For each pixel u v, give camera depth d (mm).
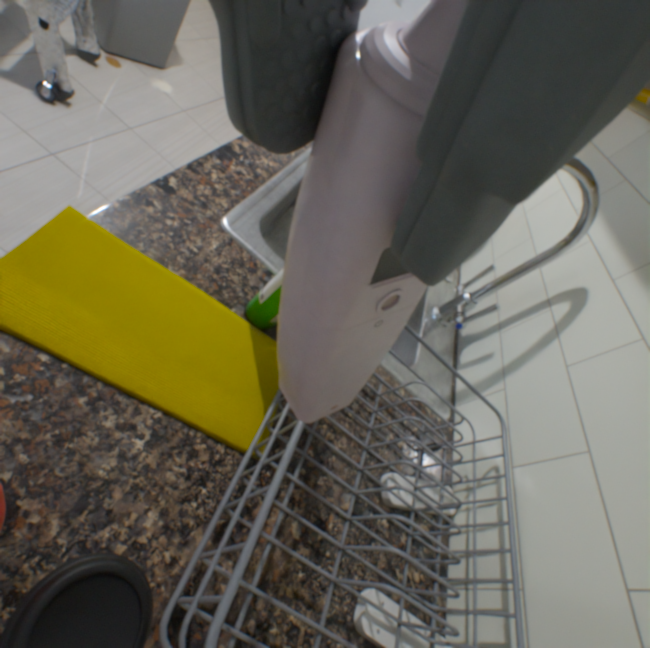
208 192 541
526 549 432
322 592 368
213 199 540
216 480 354
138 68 2031
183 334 399
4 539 249
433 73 62
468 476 562
